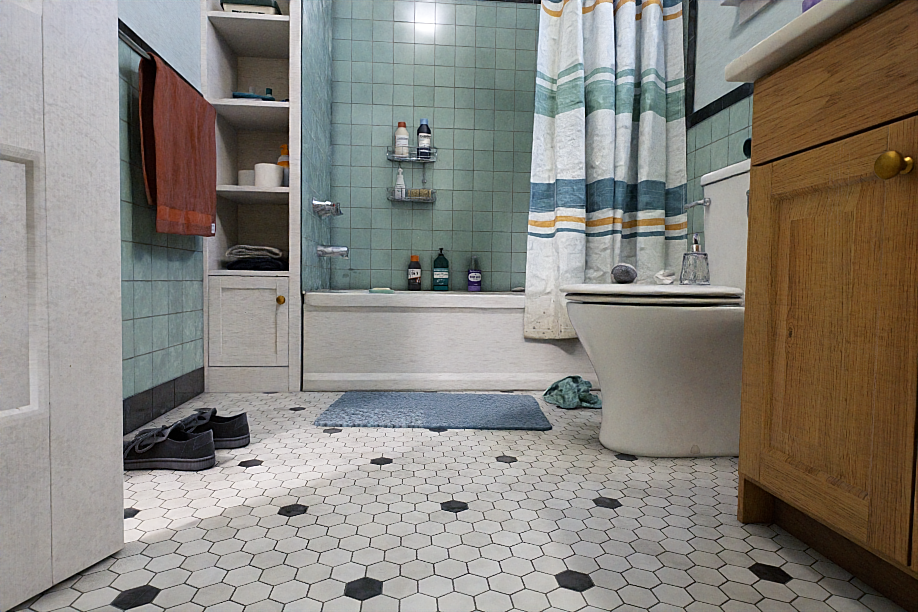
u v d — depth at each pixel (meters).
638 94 2.183
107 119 0.783
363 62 2.749
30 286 0.695
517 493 1.092
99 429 0.785
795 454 0.823
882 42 0.671
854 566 0.797
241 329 2.023
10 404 0.678
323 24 2.456
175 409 1.742
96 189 0.770
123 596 0.719
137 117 1.494
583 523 0.961
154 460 1.193
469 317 2.108
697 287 1.249
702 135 2.018
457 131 2.810
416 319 2.089
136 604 0.702
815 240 0.779
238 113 2.083
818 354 0.771
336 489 1.097
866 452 0.696
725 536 0.919
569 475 1.199
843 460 0.727
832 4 0.714
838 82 0.739
